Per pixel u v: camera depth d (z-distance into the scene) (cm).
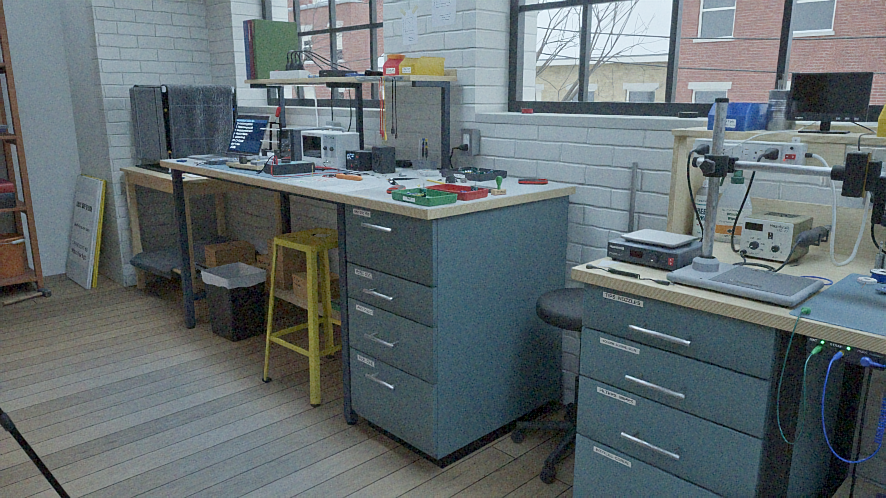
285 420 251.0
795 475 162.5
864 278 151.9
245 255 387.6
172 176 330.6
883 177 128.4
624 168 227.6
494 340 223.5
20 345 325.0
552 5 263.6
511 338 230.0
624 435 159.3
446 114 273.8
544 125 249.1
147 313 372.7
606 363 164.9
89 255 415.3
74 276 434.3
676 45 230.2
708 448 148.5
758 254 172.4
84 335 338.6
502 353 227.8
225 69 424.3
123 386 279.8
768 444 138.7
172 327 350.5
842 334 122.2
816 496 181.8
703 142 179.2
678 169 191.4
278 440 236.5
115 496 203.4
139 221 422.9
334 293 333.7
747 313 134.4
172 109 363.3
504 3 275.2
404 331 212.0
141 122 388.5
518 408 240.2
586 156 237.9
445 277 201.2
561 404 264.5
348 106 370.5
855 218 175.3
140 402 265.3
